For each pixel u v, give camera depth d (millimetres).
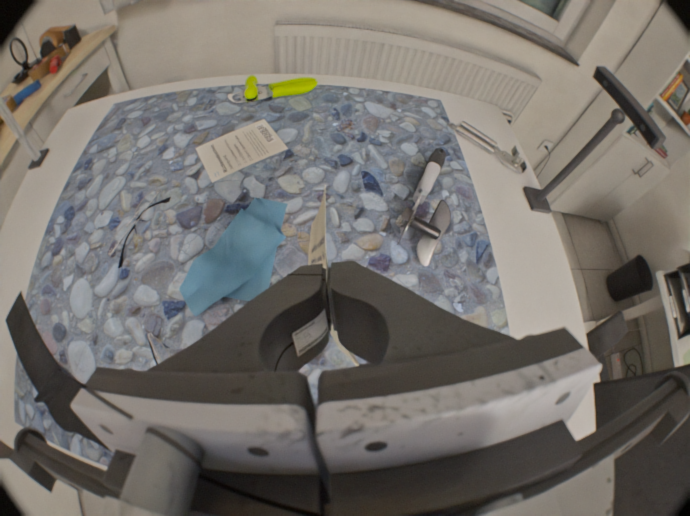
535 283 439
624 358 1242
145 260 362
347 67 960
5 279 287
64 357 277
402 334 58
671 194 1072
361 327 79
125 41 702
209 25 771
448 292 408
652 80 590
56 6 355
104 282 337
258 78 568
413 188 479
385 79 1015
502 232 472
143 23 661
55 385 247
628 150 950
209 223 401
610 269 1530
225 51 901
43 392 228
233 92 537
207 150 457
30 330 271
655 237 1259
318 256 133
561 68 905
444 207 387
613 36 628
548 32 846
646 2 354
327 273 97
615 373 1184
